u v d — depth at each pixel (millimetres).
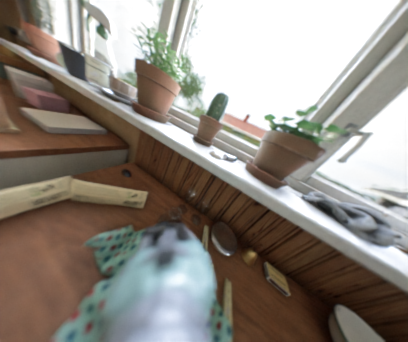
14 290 121
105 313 64
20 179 238
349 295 255
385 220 185
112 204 251
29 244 152
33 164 243
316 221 145
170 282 66
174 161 369
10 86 434
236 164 255
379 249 157
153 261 82
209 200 349
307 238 260
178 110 440
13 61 492
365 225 165
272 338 175
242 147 365
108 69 353
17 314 111
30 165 240
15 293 119
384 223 184
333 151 278
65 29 505
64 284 137
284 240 289
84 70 366
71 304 128
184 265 79
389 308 230
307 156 165
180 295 57
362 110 224
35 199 177
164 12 332
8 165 215
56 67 385
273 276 254
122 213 243
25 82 383
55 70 315
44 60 413
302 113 157
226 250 253
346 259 239
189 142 241
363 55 228
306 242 266
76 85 284
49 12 414
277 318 200
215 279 211
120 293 69
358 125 231
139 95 263
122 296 66
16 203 161
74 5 485
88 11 298
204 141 276
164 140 210
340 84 247
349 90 244
